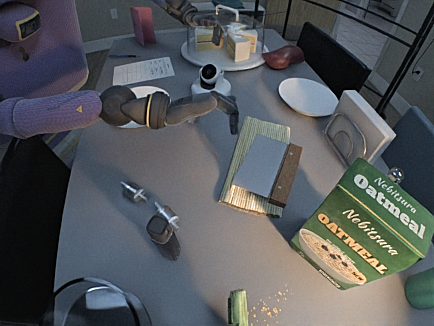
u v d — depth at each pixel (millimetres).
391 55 1814
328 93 625
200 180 455
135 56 759
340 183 231
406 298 312
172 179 454
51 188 481
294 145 487
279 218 410
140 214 405
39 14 412
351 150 464
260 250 374
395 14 4647
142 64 729
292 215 414
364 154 428
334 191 234
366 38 3113
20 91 478
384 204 216
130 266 347
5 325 284
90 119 342
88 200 416
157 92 357
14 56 438
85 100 330
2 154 1407
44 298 371
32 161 427
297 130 552
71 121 336
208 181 454
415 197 514
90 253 354
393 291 321
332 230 268
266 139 503
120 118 348
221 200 417
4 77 429
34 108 318
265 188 423
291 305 318
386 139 379
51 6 447
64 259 342
